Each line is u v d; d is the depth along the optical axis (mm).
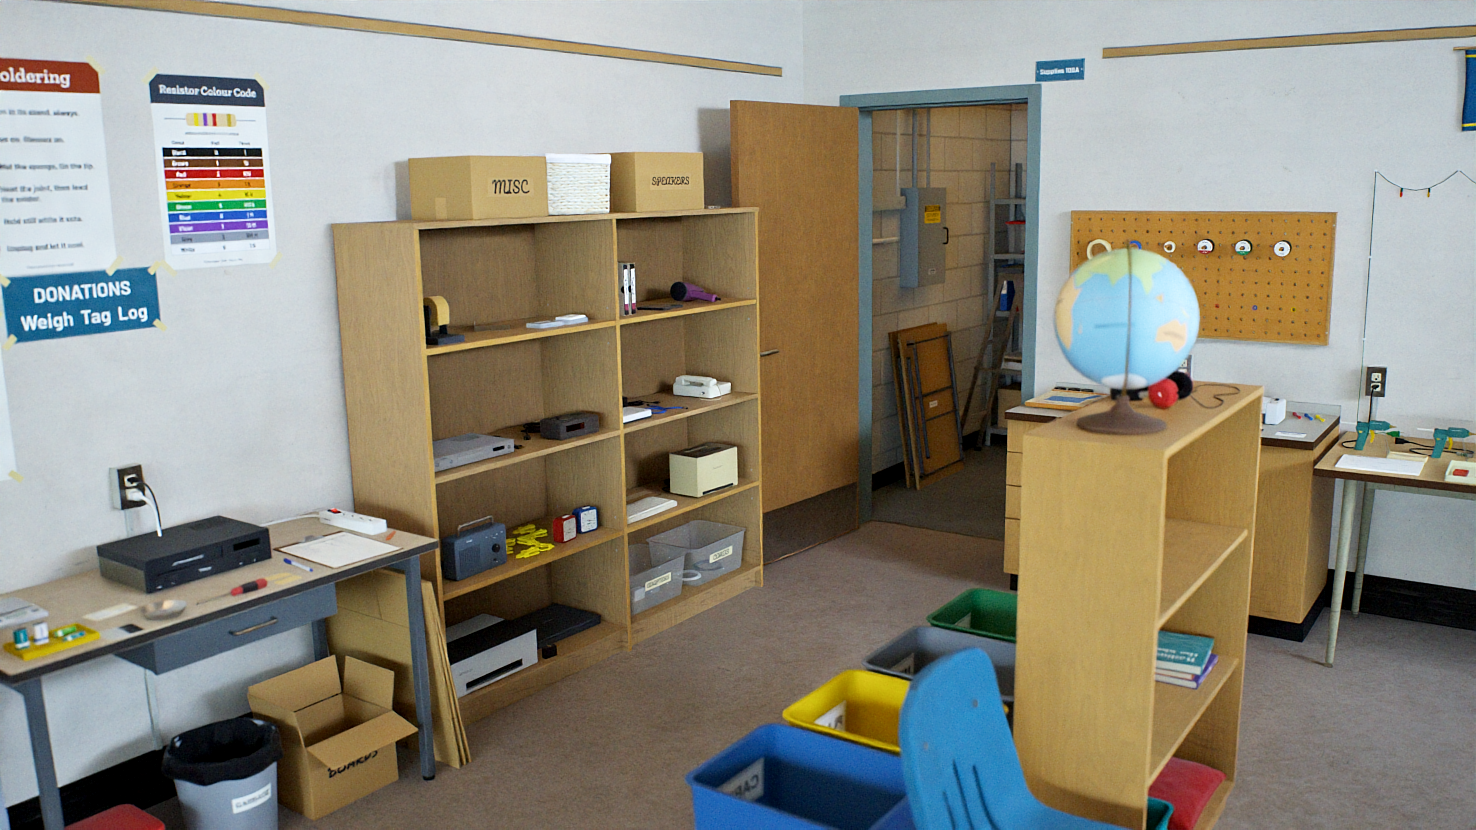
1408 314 4532
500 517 4469
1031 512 2554
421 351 3601
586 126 4668
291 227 3645
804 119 5398
